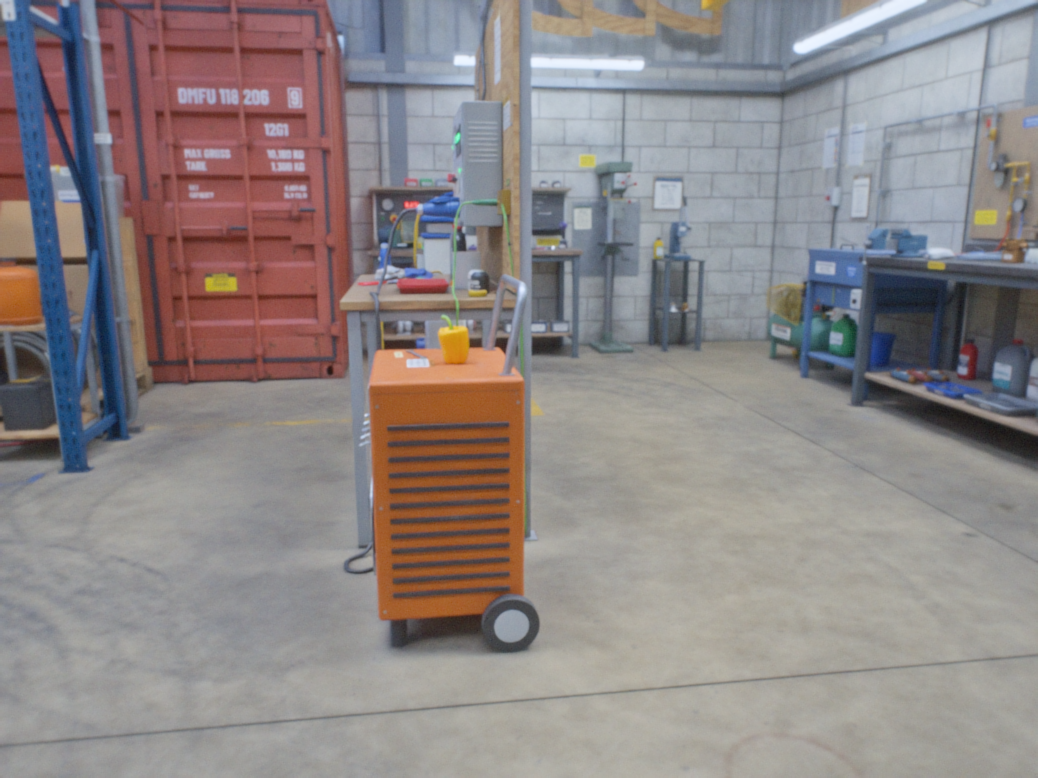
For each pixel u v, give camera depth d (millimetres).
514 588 2053
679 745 1683
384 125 6555
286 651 2055
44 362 4164
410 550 1981
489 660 2011
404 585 2007
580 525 2907
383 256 3666
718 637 2121
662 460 3700
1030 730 1731
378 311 2502
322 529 2873
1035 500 3161
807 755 1651
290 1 5091
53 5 4899
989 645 2079
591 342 7050
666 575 2494
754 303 7358
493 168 2738
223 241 5377
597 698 1850
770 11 6993
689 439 4058
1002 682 1912
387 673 1954
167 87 5036
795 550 2683
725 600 2329
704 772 1600
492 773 1598
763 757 1645
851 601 2321
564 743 1690
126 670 1969
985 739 1701
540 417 4521
